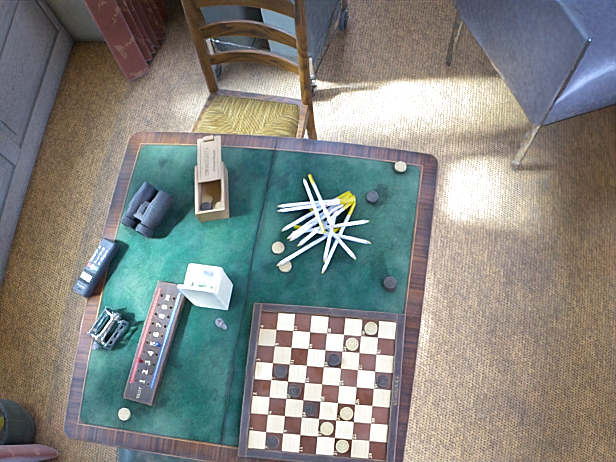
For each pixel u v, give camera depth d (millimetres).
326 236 1045
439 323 1776
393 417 1016
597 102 1456
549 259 1792
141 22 1696
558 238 1797
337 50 1845
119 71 1842
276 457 1011
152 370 1020
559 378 1766
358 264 1051
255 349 1023
